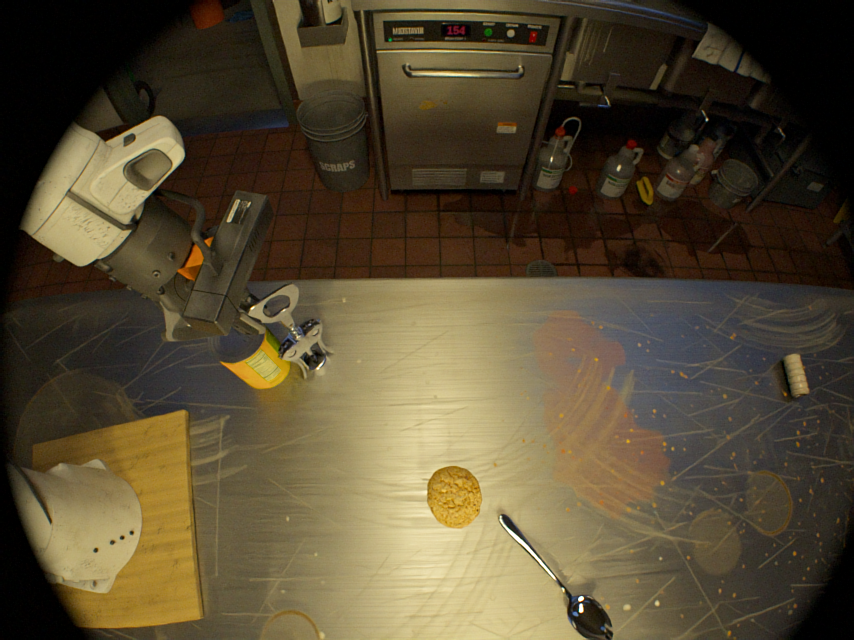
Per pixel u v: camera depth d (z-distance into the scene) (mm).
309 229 1788
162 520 478
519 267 1734
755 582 474
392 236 1781
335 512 503
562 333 607
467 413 556
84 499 402
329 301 618
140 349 581
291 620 454
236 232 299
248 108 2129
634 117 2062
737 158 2010
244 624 449
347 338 595
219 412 548
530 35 1131
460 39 1151
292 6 1488
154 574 453
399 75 1265
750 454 541
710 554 490
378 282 633
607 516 508
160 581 450
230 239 296
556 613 464
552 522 505
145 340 587
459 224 1815
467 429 548
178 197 288
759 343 610
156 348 582
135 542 461
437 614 462
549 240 1794
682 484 525
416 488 517
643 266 1757
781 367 595
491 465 530
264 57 2346
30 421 530
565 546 494
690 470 532
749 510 511
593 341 603
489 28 1118
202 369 571
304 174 1920
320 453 531
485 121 1448
